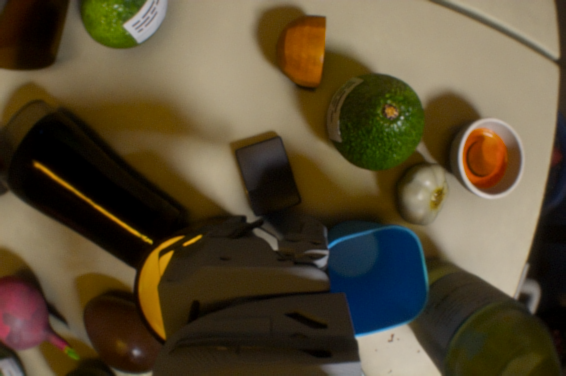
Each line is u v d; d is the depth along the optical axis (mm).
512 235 337
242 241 167
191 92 334
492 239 337
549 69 326
